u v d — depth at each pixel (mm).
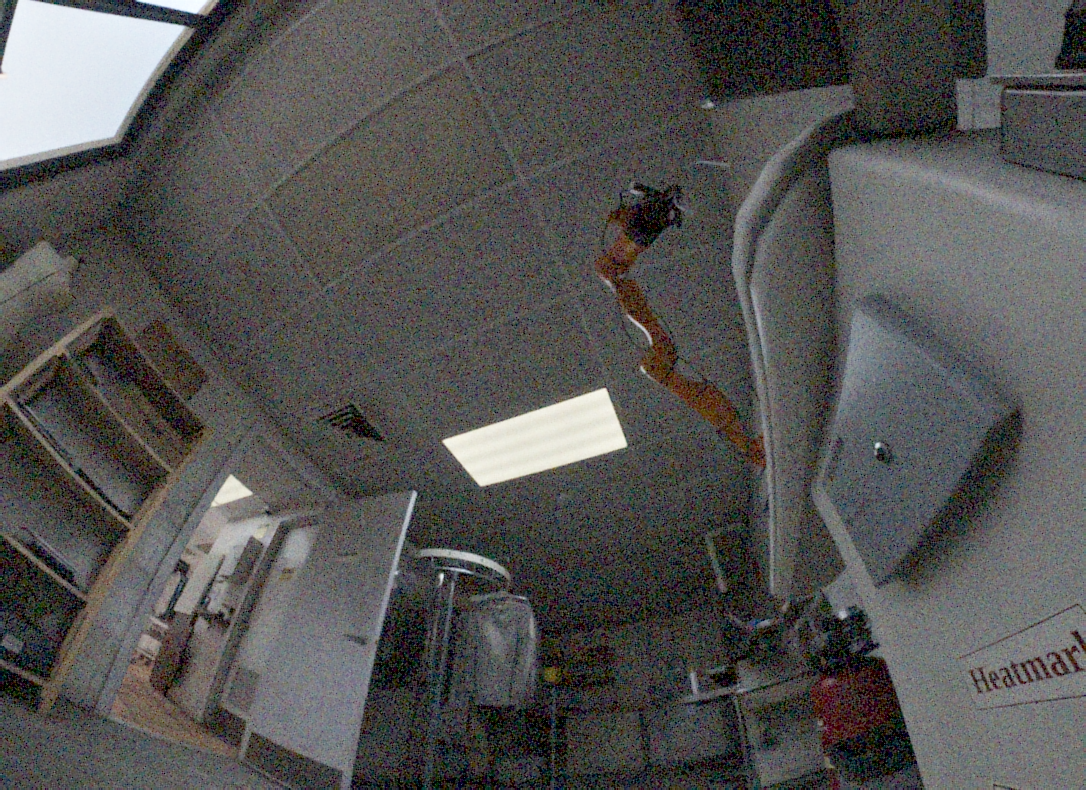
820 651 819
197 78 879
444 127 1276
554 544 3294
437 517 3051
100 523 984
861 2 103
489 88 1178
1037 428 73
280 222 1494
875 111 161
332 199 1450
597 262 900
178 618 2348
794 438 379
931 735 118
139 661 2501
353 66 1067
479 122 1267
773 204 251
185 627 2119
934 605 158
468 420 2311
